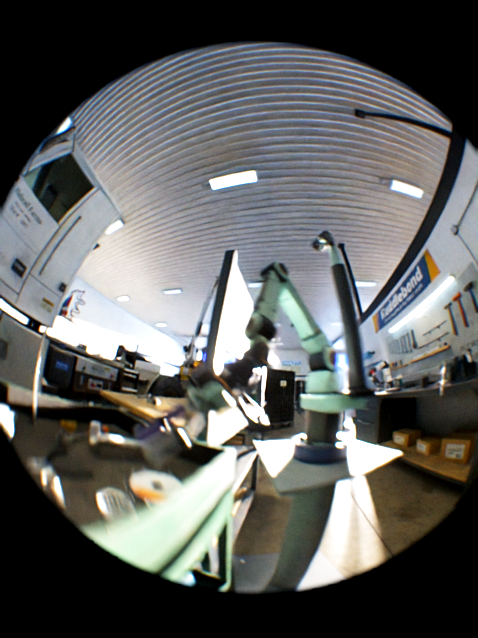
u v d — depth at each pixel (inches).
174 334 644.57
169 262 251.75
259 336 11.02
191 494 4.67
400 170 80.98
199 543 2.93
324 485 7.43
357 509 18.85
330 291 303.61
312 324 17.97
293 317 18.00
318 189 133.65
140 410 15.54
